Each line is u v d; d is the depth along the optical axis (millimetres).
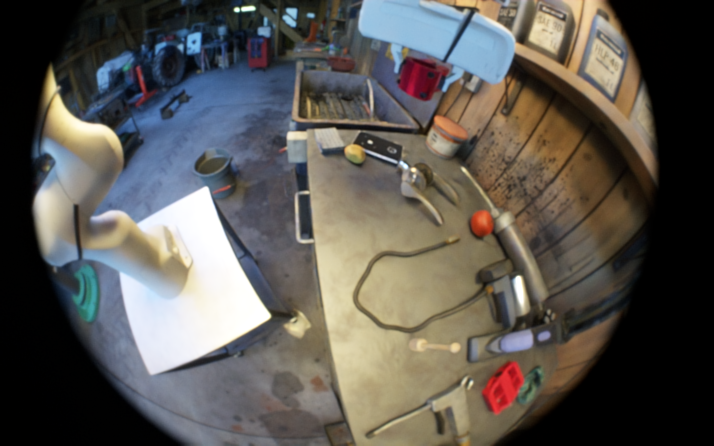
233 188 1324
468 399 96
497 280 238
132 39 2129
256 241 1099
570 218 214
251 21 6149
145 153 1381
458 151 652
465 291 263
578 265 156
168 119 1930
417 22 155
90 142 74
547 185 301
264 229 1175
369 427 84
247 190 1378
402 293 260
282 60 4922
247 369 516
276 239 1143
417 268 296
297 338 726
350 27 2024
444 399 102
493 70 146
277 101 2626
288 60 4970
